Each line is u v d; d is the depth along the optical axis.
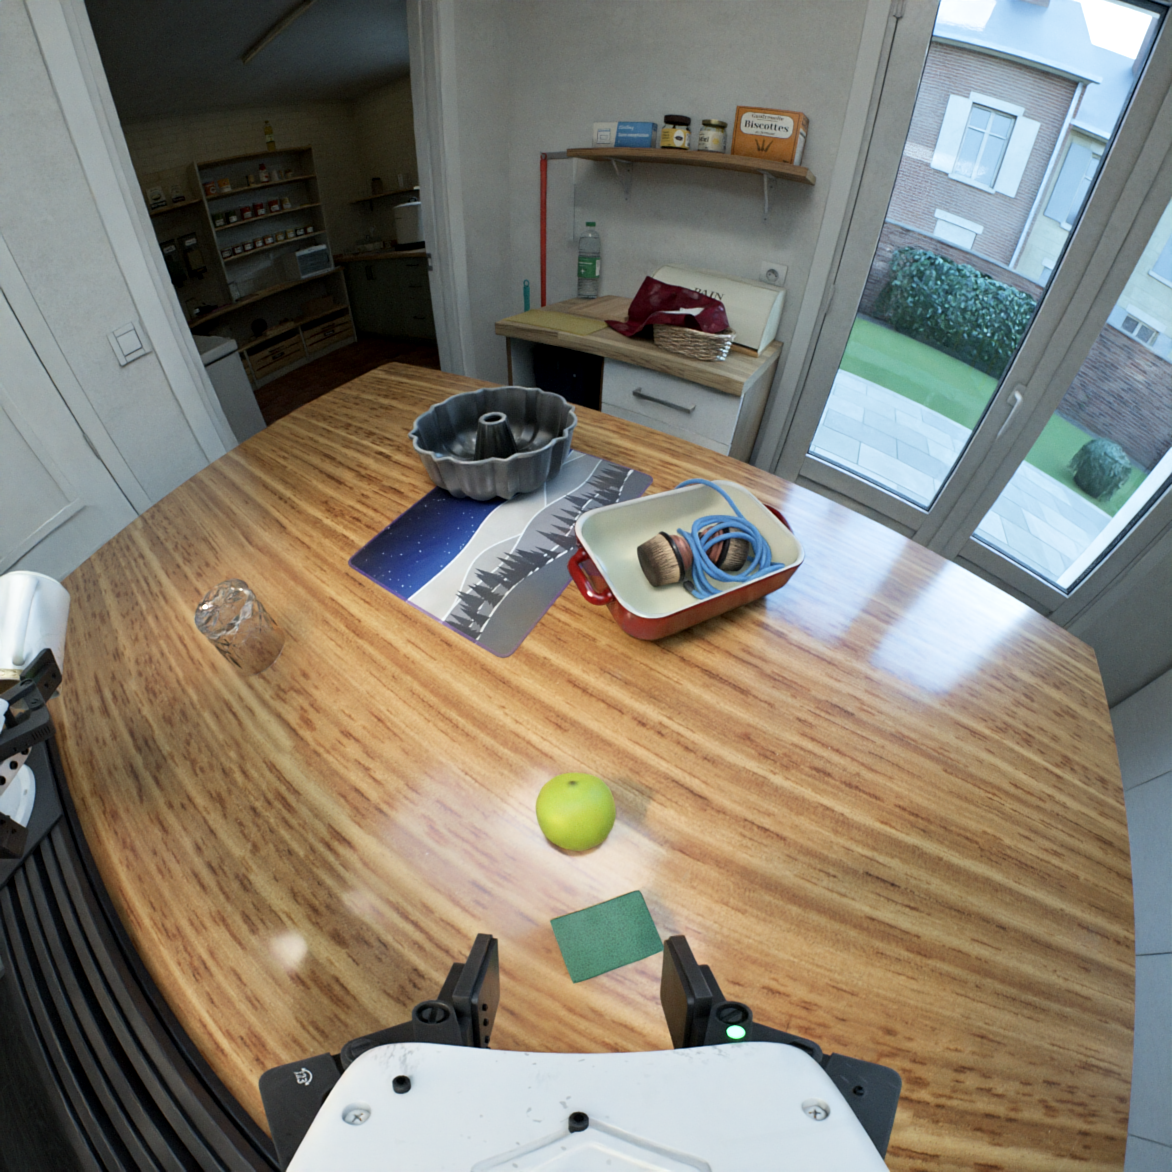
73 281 0.387
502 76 0.843
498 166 1.090
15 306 0.315
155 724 0.376
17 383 0.377
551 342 1.063
